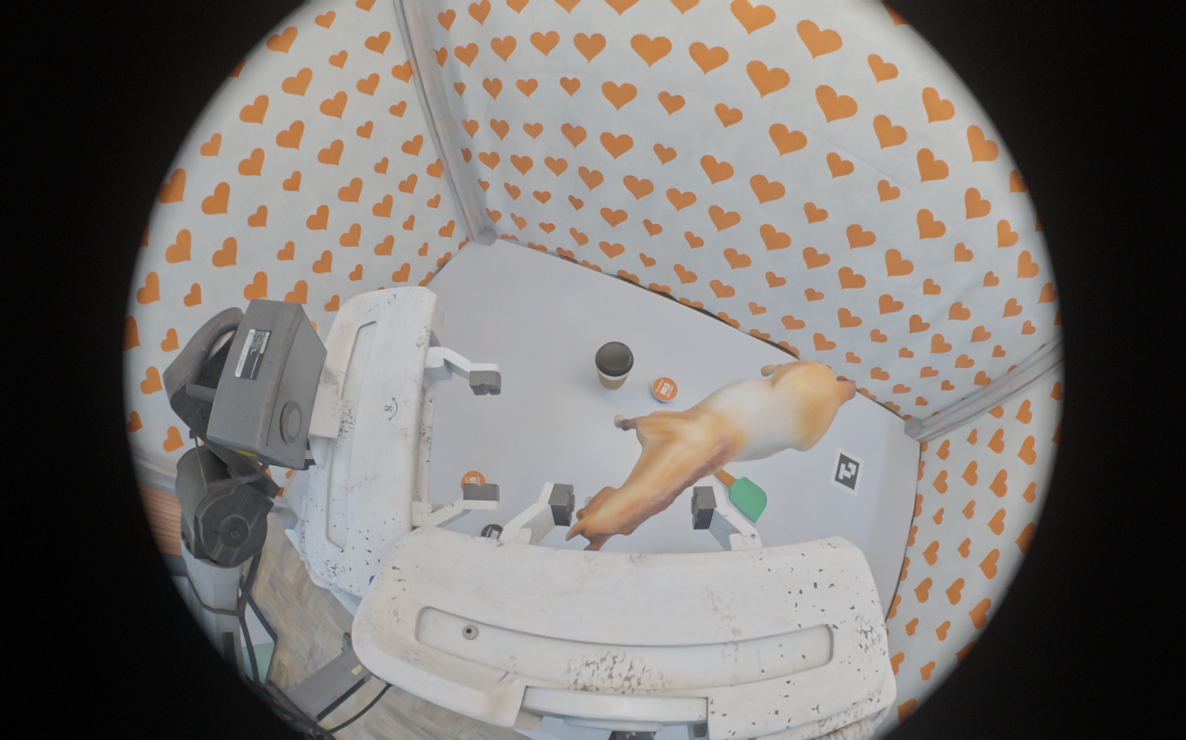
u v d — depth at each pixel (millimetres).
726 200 443
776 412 153
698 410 176
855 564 80
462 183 638
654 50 281
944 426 437
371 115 371
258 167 233
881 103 180
